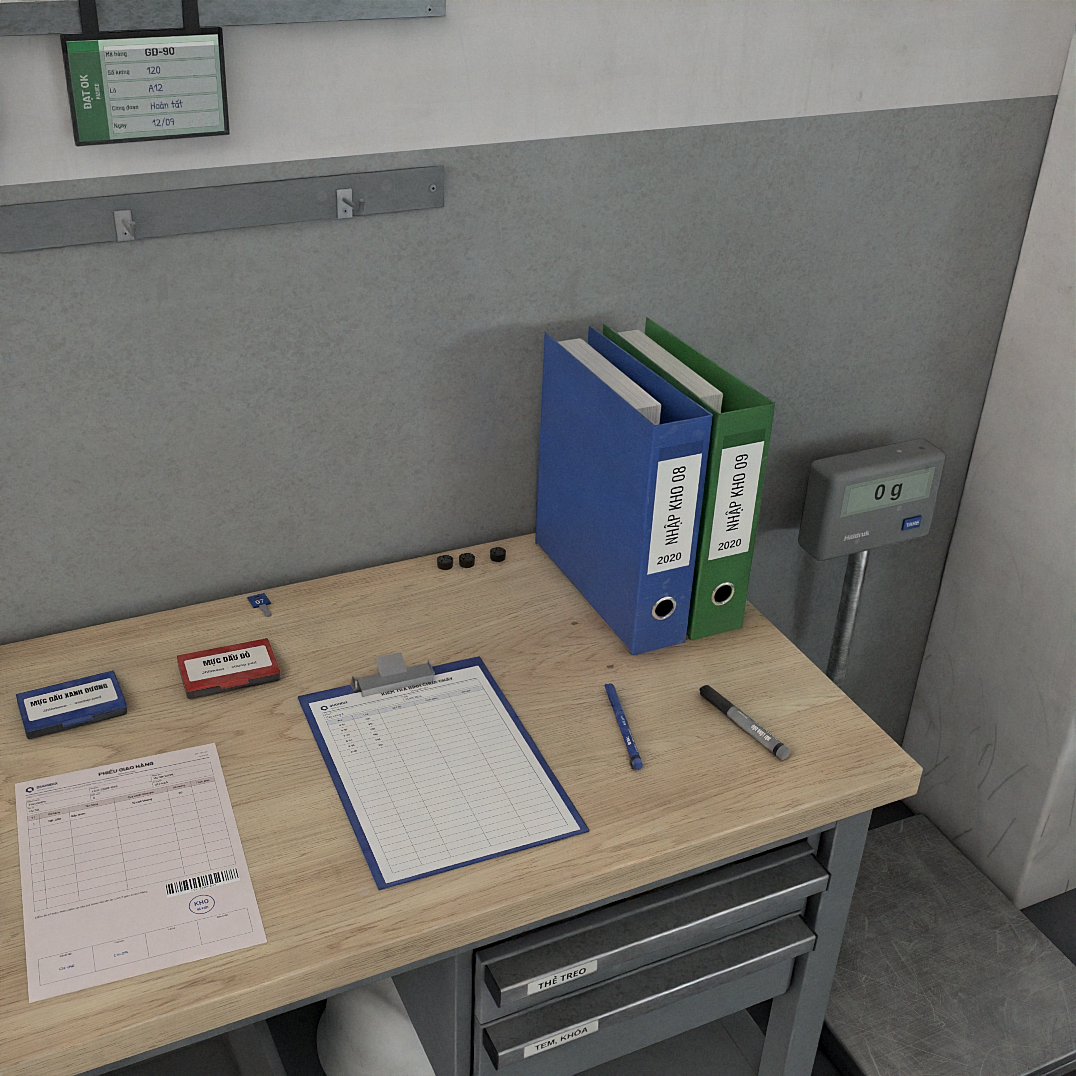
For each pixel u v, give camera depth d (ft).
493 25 4.894
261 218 4.863
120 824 4.389
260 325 5.090
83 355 4.852
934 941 7.129
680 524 5.055
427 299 5.342
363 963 4.004
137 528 5.296
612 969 4.745
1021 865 7.494
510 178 5.233
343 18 4.579
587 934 4.549
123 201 4.622
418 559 5.866
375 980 4.224
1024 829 7.412
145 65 4.369
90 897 4.112
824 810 4.645
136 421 5.068
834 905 5.170
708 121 5.489
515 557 5.909
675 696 5.089
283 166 4.820
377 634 5.368
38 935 3.977
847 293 6.282
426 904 4.141
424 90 4.905
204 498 5.358
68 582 5.285
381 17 4.633
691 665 5.264
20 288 4.637
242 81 4.610
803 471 6.751
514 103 5.082
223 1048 5.924
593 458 5.277
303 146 4.815
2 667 5.095
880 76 5.745
